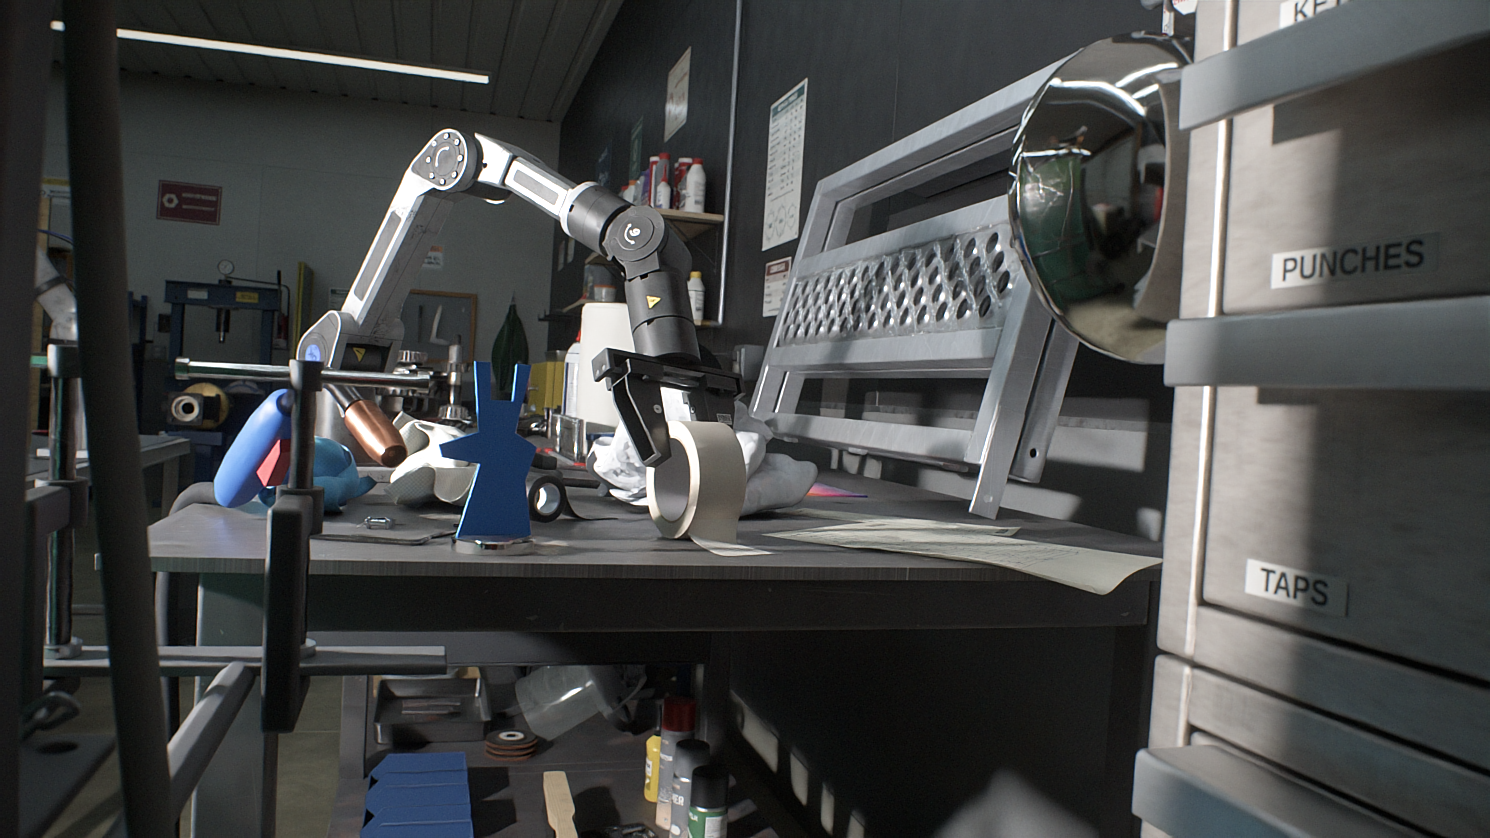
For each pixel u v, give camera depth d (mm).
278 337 7657
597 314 1928
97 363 279
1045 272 468
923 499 1394
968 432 1225
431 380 2278
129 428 286
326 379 546
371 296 1150
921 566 800
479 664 1159
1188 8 1124
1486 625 282
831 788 2319
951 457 1245
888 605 843
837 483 1584
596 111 6572
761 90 3127
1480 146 291
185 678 3326
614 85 5917
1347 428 332
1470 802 283
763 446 1049
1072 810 1467
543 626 761
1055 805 1507
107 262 277
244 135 7888
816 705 2434
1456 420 295
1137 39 467
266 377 538
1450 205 300
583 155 7063
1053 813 1510
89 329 278
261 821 708
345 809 1938
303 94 8002
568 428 1691
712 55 3737
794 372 2025
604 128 6195
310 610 713
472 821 1928
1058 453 1553
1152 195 431
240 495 805
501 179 1049
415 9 6091
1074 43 1563
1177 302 450
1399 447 313
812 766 2437
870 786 2123
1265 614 361
